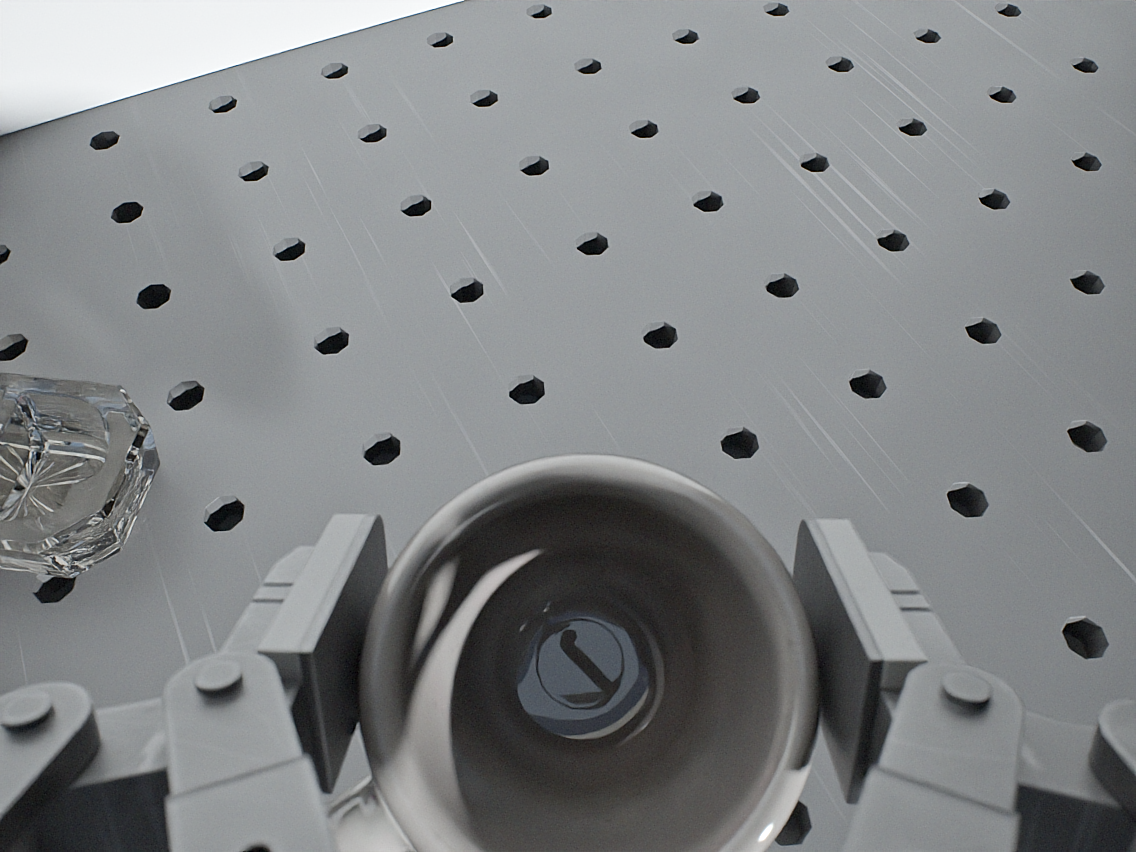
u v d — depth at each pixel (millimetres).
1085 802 85
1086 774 88
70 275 323
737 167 354
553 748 160
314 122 371
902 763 83
